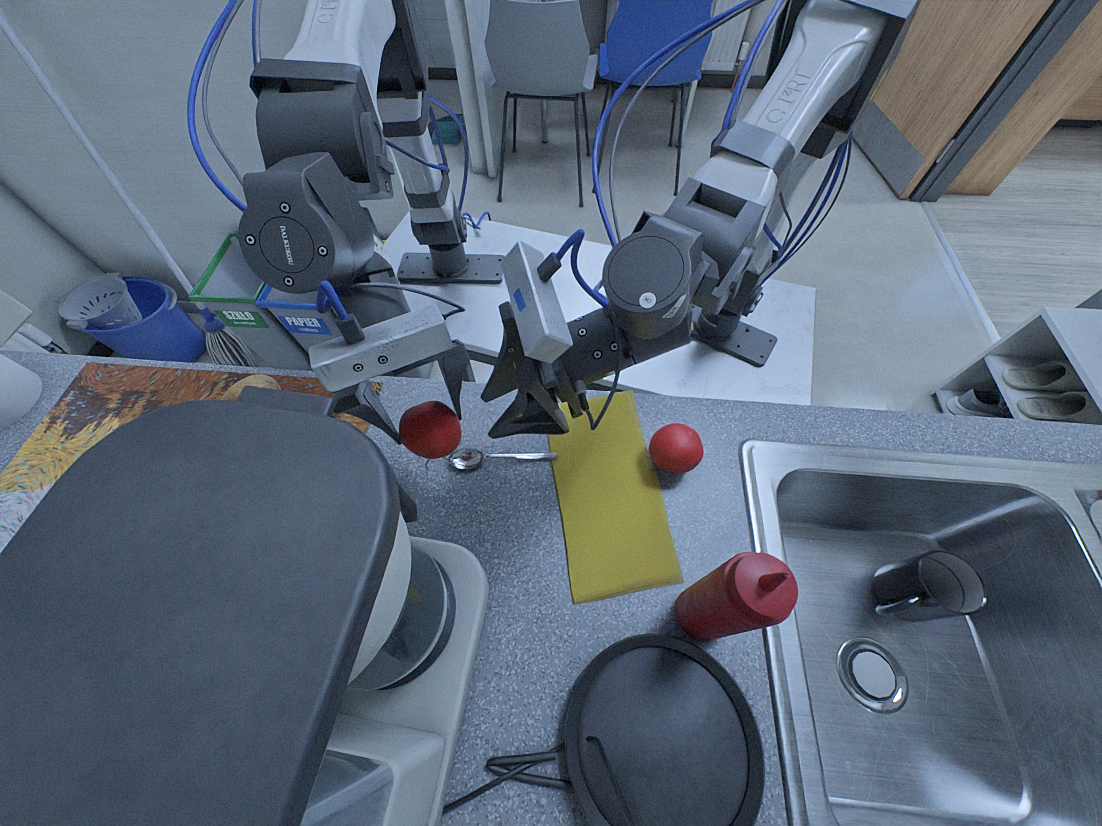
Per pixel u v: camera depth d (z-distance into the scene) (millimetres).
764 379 705
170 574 194
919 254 2065
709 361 724
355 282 347
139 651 179
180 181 1390
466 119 2203
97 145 1311
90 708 169
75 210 1527
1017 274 1991
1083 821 475
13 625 184
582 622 475
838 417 597
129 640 181
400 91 495
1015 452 567
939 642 610
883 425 590
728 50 2637
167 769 160
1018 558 572
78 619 185
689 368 718
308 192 264
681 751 405
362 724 366
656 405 610
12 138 1316
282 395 250
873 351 1785
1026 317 1864
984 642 604
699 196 365
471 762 416
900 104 2211
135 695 171
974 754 548
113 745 163
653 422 597
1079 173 2362
